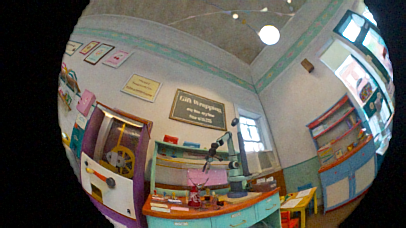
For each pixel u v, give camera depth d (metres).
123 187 0.220
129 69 1.111
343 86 0.978
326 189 0.500
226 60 2.828
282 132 1.923
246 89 2.696
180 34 2.113
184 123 1.228
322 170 0.705
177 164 0.871
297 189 1.097
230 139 0.901
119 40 1.184
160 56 1.674
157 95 1.219
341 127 0.881
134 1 0.996
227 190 0.853
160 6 1.428
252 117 2.386
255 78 3.200
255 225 0.448
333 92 1.158
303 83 1.779
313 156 1.174
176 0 1.432
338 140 0.863
